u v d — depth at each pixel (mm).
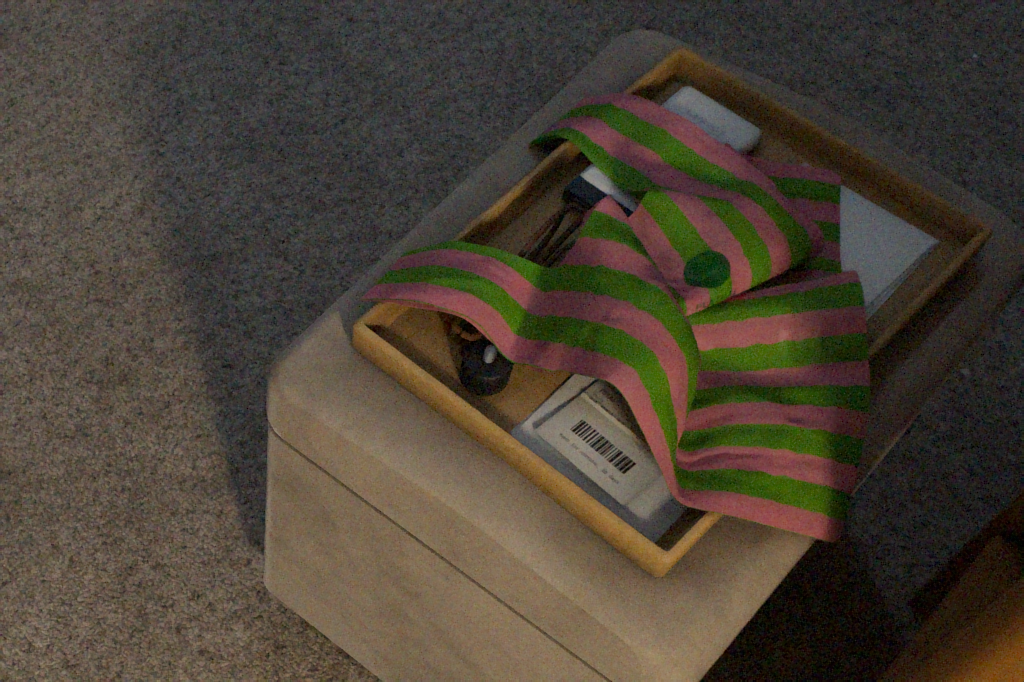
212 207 1458
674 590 822
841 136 961
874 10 1534
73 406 1353
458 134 1485
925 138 1447
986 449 1275
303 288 1403
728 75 966
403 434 875
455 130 1488
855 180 940
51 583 1265
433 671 1058
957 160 1431
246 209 1454
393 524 929
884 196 932
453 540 879
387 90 1520
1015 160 1427
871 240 914
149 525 1287
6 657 1234
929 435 1285
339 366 908
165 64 1556
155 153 1497
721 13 1545
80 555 1277
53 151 1506
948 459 1272
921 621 1201
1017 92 1468
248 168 1480
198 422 1336
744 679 1186
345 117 1505
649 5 1556
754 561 831
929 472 1267
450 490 853
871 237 915
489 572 875
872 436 870
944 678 719
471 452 863
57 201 1473
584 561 829
